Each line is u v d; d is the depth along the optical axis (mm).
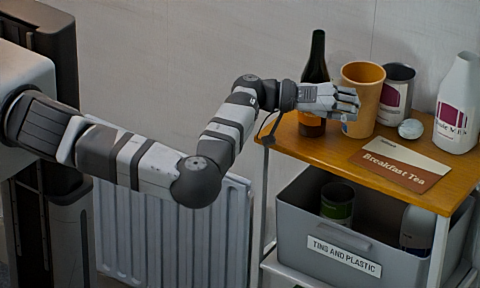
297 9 2558
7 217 2605
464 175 2286
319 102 2243
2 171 2232
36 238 2574
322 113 2254
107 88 3011
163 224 3048
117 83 2982
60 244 2535
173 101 2900
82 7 2926
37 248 2589
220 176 2047
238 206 2853
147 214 3066
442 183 2262
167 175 2022
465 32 2351
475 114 2303
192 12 2731
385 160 2312
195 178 2009
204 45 2758
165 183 2034
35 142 2104
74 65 2344
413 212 2450
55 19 2299
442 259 2271
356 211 2673
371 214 2652
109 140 2078
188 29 2762
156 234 3072
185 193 2015
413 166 2298
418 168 2293
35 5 2344
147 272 3173
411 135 2360
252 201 2907
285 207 2450
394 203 2603
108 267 3261
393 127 2417
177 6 2748
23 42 2307
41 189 2475
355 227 2656
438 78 2437
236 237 2917
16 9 2328
